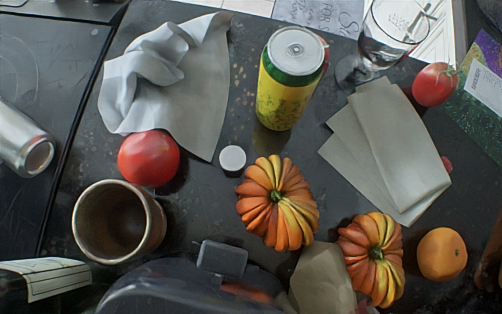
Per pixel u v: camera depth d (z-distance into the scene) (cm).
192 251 33.4
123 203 35.4
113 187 30.4
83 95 41.4
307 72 27.6
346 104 43.0
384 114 41.6
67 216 38.2
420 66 45.0
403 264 38.5
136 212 37.1
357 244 34.8
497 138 43.0
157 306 19.0
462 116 43.5
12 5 44.5
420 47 71.6
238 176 40.3
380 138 41.0
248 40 44.6
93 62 42.4
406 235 39.3
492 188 41.2
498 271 38.5
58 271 26.8
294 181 35.6
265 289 24.7
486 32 47.6
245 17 45.5
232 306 19.7
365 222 34.9
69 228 37.9
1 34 43.2
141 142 33.7
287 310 21.7
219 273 22.3
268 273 35.7
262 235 35.8
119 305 18.9
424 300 37.5
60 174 39.5
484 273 38.4
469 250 39.1
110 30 43.7
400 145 40.8
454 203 40.5
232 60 43.8
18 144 32.7
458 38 49.5
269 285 27.2
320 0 153.5
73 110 40.7
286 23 45.5
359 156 40.9
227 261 22.4
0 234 36.5
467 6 48.7
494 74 45.5
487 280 38.2
